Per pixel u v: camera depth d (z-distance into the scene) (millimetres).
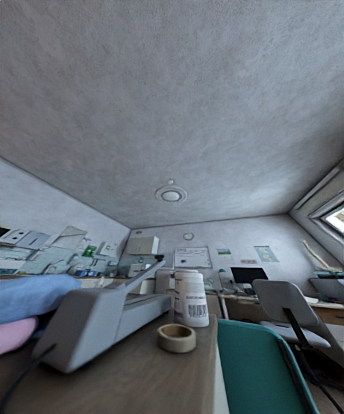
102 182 2100
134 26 761
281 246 2306
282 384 311
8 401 110
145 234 3813
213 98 1050
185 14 718
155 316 314
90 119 1237
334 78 917
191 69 908
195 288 352
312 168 1652
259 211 2757
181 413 107
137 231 4044
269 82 951
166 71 923
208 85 980
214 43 803
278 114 1131
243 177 1854
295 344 1013
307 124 1193
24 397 114
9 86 1039
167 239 3364
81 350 147
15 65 929
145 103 1102
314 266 1937
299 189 2040
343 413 717
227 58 856
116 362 164
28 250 1715
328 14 700
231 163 1637
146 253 2923
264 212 2788
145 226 3950
